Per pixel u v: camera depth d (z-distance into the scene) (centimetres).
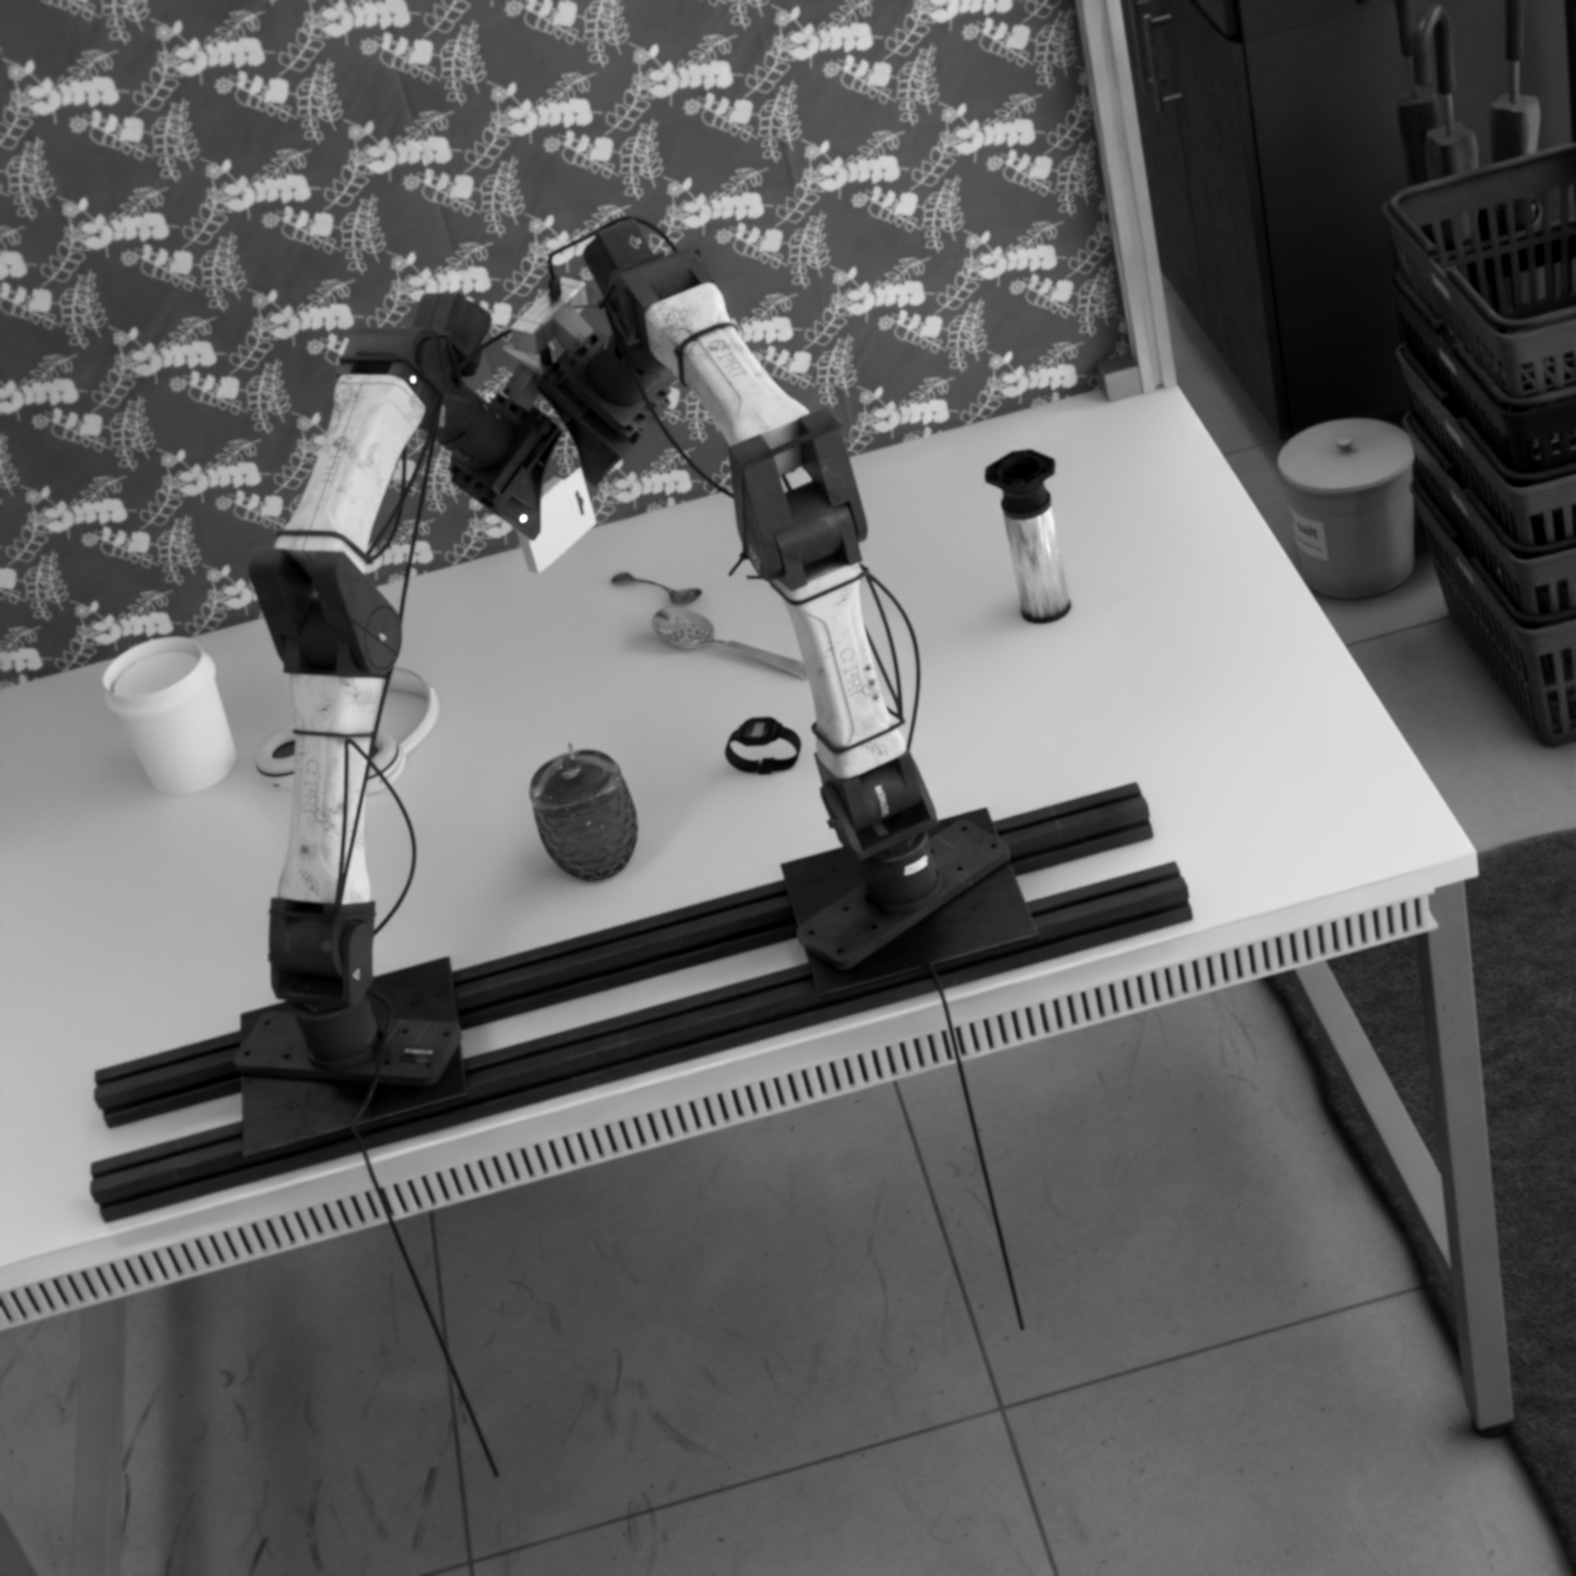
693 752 285.8
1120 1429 306.7
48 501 312.0
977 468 319.0
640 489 324.3
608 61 295.7
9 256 295.8
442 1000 254.6
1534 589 366.4
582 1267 343.0
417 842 283.1
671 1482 313.5
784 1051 247.3
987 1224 335.1
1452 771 384.9
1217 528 299.2
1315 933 247.4
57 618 320.1
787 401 230.0
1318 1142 334.8
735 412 229.9
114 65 286.7
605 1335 333.3
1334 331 432.1
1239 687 275.9
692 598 308.5
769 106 301.5
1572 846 366.1
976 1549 297.9
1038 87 305.8
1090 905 247.8
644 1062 247.4
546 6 291.3
